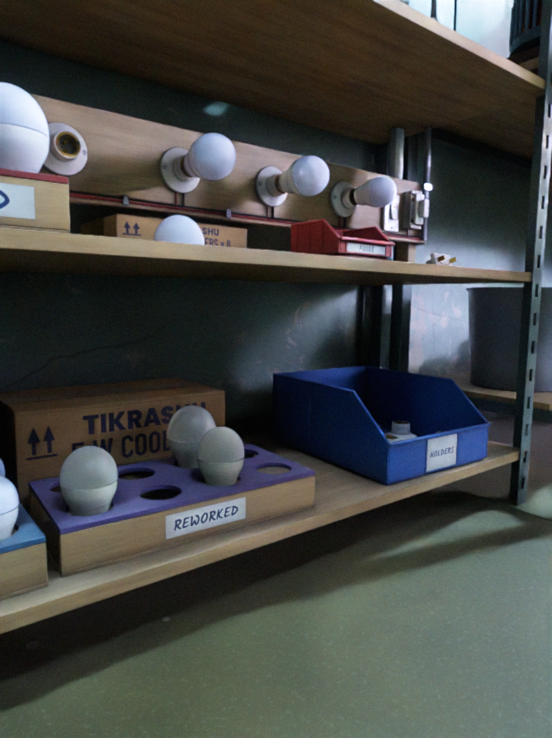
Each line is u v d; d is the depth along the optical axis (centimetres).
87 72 81.6
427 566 73.0
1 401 68.7
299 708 47.3
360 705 47.7
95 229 73.8
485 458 90.2
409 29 68.5
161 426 73.2
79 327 84.9
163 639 56.6
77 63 80.6
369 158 118.5
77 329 84.7
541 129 90.6
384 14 65.0
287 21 66.9
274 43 72.6
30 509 61.8
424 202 102.2
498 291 109.5
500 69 79.8
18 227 43.1
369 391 111.1
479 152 136.4
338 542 79.9
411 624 59.8
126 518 53.1
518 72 82.0
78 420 66.4
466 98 91.3
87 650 54.7
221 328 101.1
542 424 160.0
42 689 49.2
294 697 48.6
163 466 68.3
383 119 102.3
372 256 69.0
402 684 50.4
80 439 66.8
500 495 100.3
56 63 78.8
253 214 83.6
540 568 72.8
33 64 77.0
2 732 44.3
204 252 51.9
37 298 80.6
